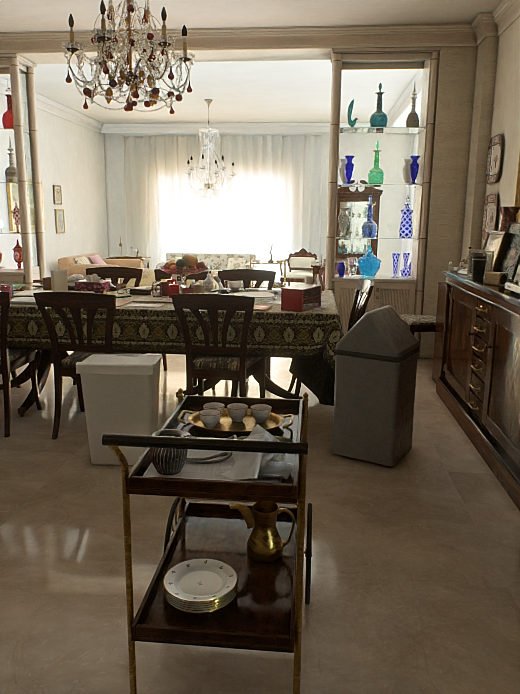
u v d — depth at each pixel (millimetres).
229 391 4676
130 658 1540
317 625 1995
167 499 2876
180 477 1475
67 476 3119
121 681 1746
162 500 2865
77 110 9577
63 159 9415
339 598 2138
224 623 1550
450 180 5514
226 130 10744
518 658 1854
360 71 6870
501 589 2200
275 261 10116
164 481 1407
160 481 1408
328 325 3631
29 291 4527
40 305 3495
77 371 3120
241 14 4986
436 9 4822
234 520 2079
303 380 4076
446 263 5667
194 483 1401
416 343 3356
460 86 5347
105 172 11314
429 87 5393
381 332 3147
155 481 1409
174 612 1592
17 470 3187
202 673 1780
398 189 10875
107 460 3254
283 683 1745
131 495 2914
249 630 1525
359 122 10434
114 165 11272
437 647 1898
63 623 1993
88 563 2339
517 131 4457
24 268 6093
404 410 3304
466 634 1959
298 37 5360
